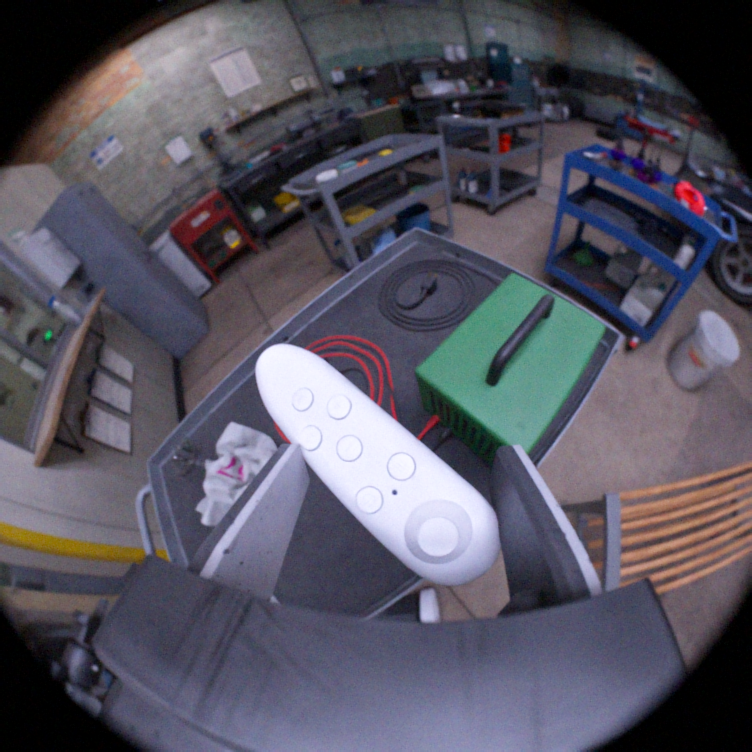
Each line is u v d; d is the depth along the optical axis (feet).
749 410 1.770
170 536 1.250
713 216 1.255
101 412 3.110
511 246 5.394
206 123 5.496
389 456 0.280
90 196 3.151
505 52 6.706
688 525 1.177
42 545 1.086
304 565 1.065
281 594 1.011
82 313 3.331
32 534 1.034
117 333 4.651
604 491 2.716
